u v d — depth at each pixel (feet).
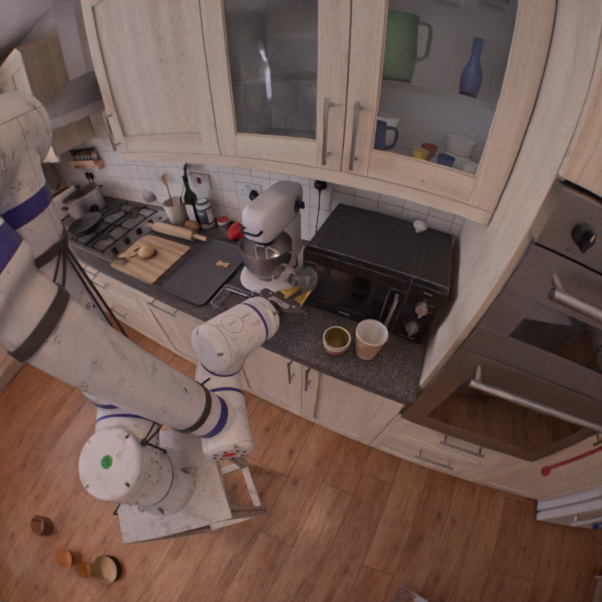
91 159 5.021
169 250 4.195
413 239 2.886
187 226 4.514
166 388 1.117
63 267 0.958
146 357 1.060
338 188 3.453
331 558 3.655
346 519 4.098
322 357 2.953
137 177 5.025
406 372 2.797
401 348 2.997
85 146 4.977
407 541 3.739
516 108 1.237
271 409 5.538
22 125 0.588
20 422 4.929
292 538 3.909
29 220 0.757
